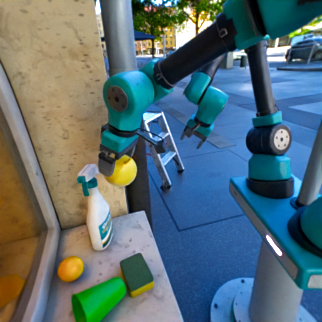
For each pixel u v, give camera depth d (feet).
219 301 4.184
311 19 1.042
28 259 1.959
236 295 3.963
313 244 2.054
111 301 1.616
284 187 2.758
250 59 2.760
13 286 3.808
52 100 1.961
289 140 2.842
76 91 1.984
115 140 1.539
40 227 2.245
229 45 1.201
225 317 3.949
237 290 4.352
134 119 1.488
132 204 3.278
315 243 2.019
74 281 1.936
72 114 2.055
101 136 1.579
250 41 1.152
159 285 1.855
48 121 2.024
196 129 2.671
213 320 3.914
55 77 1.894
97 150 2.269
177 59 1.361
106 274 1.976
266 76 2.736
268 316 3.253
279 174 2.772
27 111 1.944
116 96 1.377
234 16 1.132
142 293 1.803
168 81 1.472
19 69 1.805
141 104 1.411
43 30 1.746
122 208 2.672
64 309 1.739
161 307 1.698
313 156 2.329
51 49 1.806
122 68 2.423
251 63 2.765
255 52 2.693
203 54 1.280
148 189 3.267
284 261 2.153
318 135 2.243
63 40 1.803
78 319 1.642
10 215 3.257
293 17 1.021
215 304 4.099
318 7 0.993
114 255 2.154
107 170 1.697
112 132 1.565
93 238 2.125
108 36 2.308
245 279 4.545
